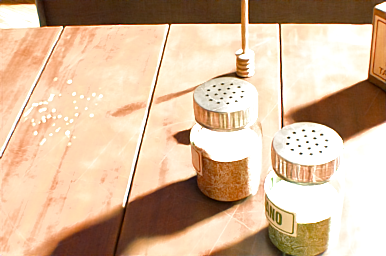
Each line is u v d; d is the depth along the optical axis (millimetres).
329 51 818
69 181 655
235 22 1052
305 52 819
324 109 724
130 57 833
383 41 714
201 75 791
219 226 596
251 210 610
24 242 593
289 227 536
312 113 720
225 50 833
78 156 685
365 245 567
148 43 857
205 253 572
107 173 662
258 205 614
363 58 802
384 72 731
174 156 676
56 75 810
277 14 1034
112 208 622
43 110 754
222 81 596
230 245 577
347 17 1020
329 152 511
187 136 701
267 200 545
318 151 513
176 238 588
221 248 575
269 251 569
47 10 1070
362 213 597
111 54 841
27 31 905
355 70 782
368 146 671
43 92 783
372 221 588
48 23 1084
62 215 618
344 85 758
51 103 764
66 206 627
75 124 729
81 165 673
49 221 613
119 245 585
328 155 508
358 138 682
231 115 562
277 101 741
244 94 579
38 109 756
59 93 779
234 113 561
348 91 749
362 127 696
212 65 807
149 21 1061
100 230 600
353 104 729
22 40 886
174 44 851
